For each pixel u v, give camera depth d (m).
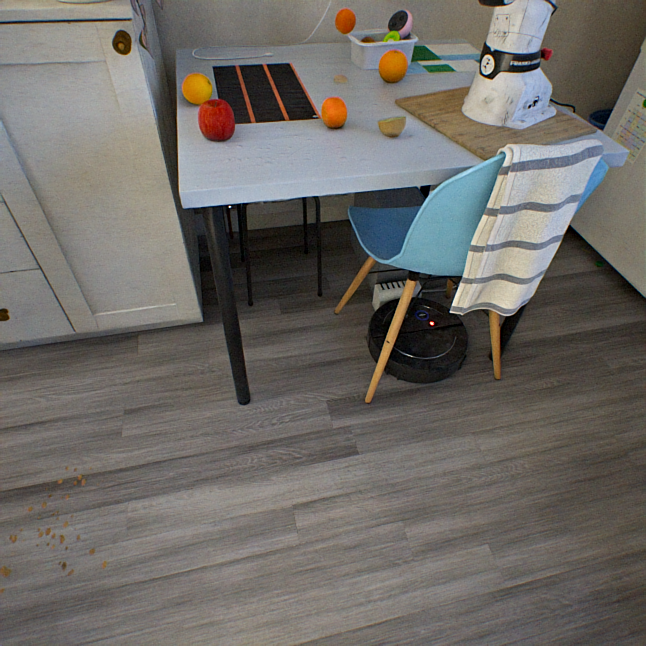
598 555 1.106
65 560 1.065
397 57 1.151
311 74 1.238
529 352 1.551
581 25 1.701
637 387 1.462
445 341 1.457
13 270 1.242
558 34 1.706
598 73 1.855
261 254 1.881
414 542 1.115
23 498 1.162
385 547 1.105
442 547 1.109
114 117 1.033
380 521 1.148
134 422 1.323
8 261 1.219
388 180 0.885
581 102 1.933
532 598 1.038
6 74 0.930
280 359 1.500
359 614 1.007
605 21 1.710
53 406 1.352
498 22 0.912
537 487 1.221
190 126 0.991
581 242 2.003
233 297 1.062
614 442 1.322
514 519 1.160
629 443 1.321
